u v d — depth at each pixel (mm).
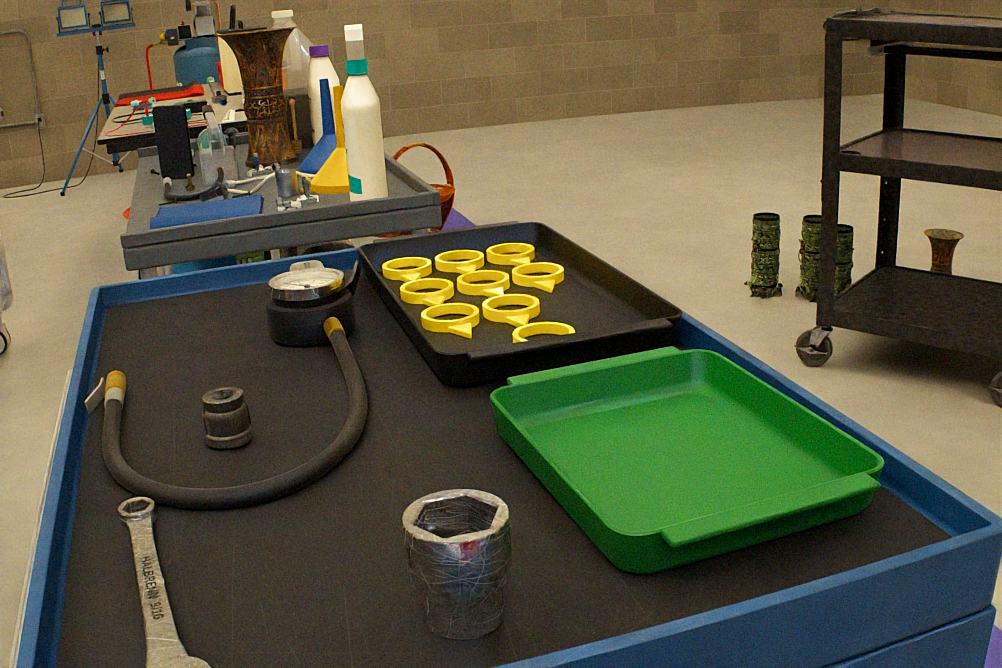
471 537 420
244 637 450
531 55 7887
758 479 555
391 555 512
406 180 1637
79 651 440
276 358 785
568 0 7826
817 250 3567
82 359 753
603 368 654
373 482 587
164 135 1804
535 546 513
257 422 674
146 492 570
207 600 479
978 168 2534
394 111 7702
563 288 898
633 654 406
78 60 6840
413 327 760
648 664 411
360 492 576
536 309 832
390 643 443
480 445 625
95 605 476
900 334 2827
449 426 653
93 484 598
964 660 484
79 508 570
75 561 515
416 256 997
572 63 8013
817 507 499
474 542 419
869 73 8904
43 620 442
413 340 781
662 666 414
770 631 428
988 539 457
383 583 488
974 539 454
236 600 478
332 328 777
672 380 673
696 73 8375
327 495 574
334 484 587
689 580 476
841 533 504
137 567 497
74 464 621
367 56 7495
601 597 467
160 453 635
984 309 2904
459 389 709
